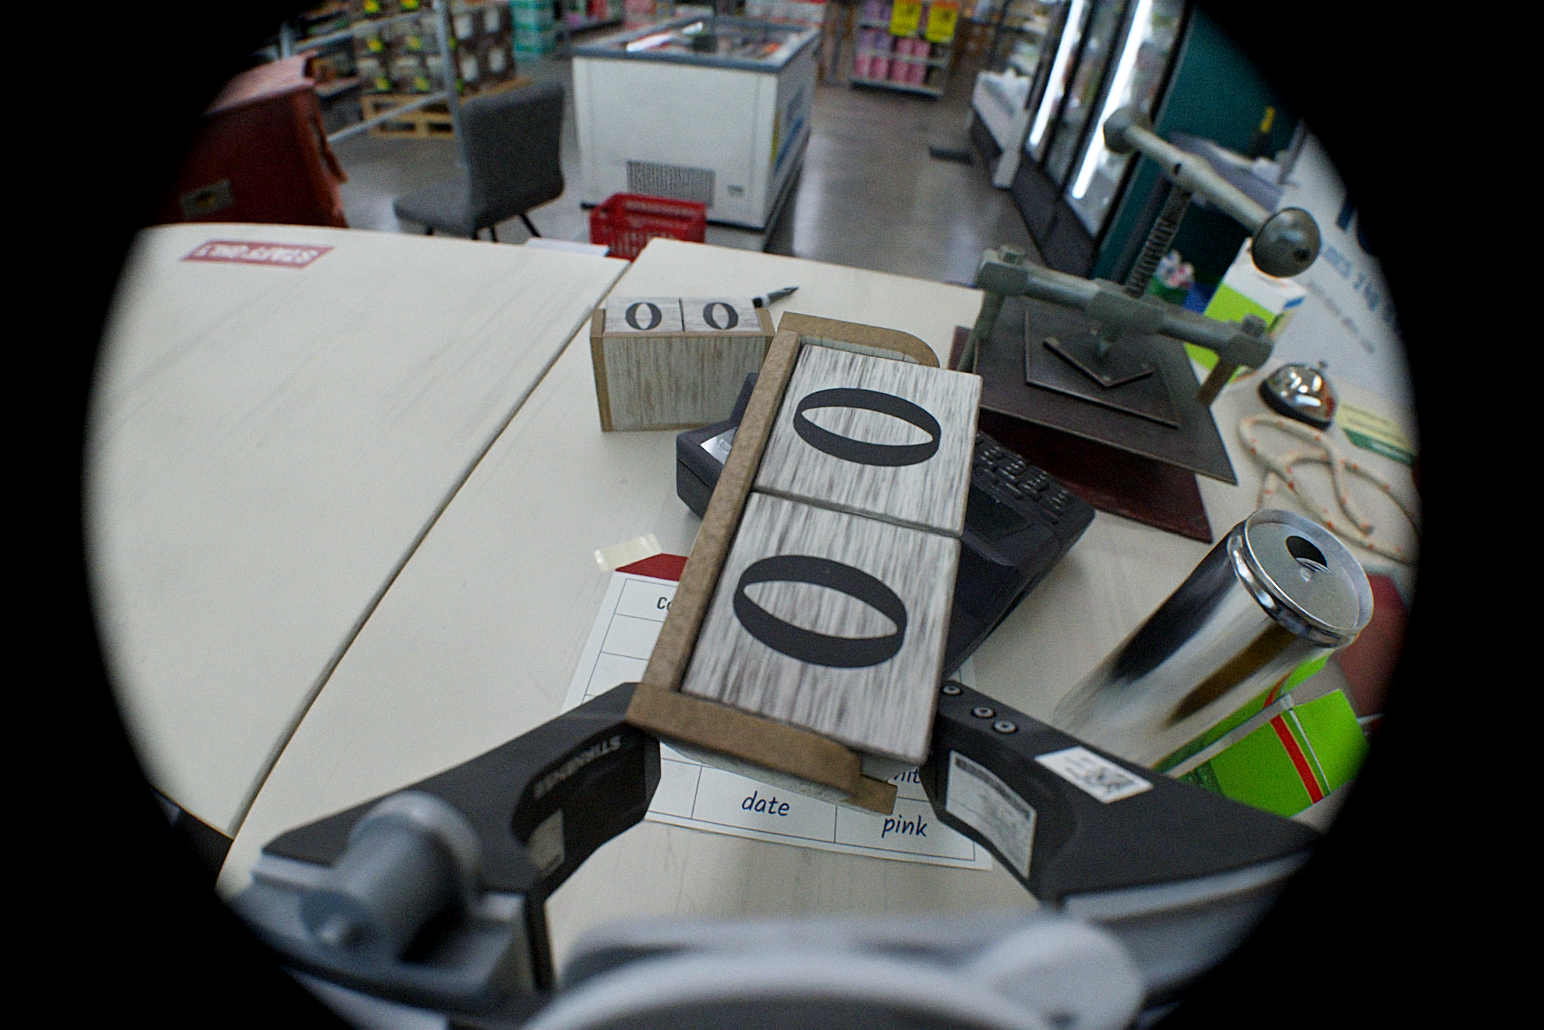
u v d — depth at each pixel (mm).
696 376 404
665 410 421
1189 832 71
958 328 574
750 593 133
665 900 228
